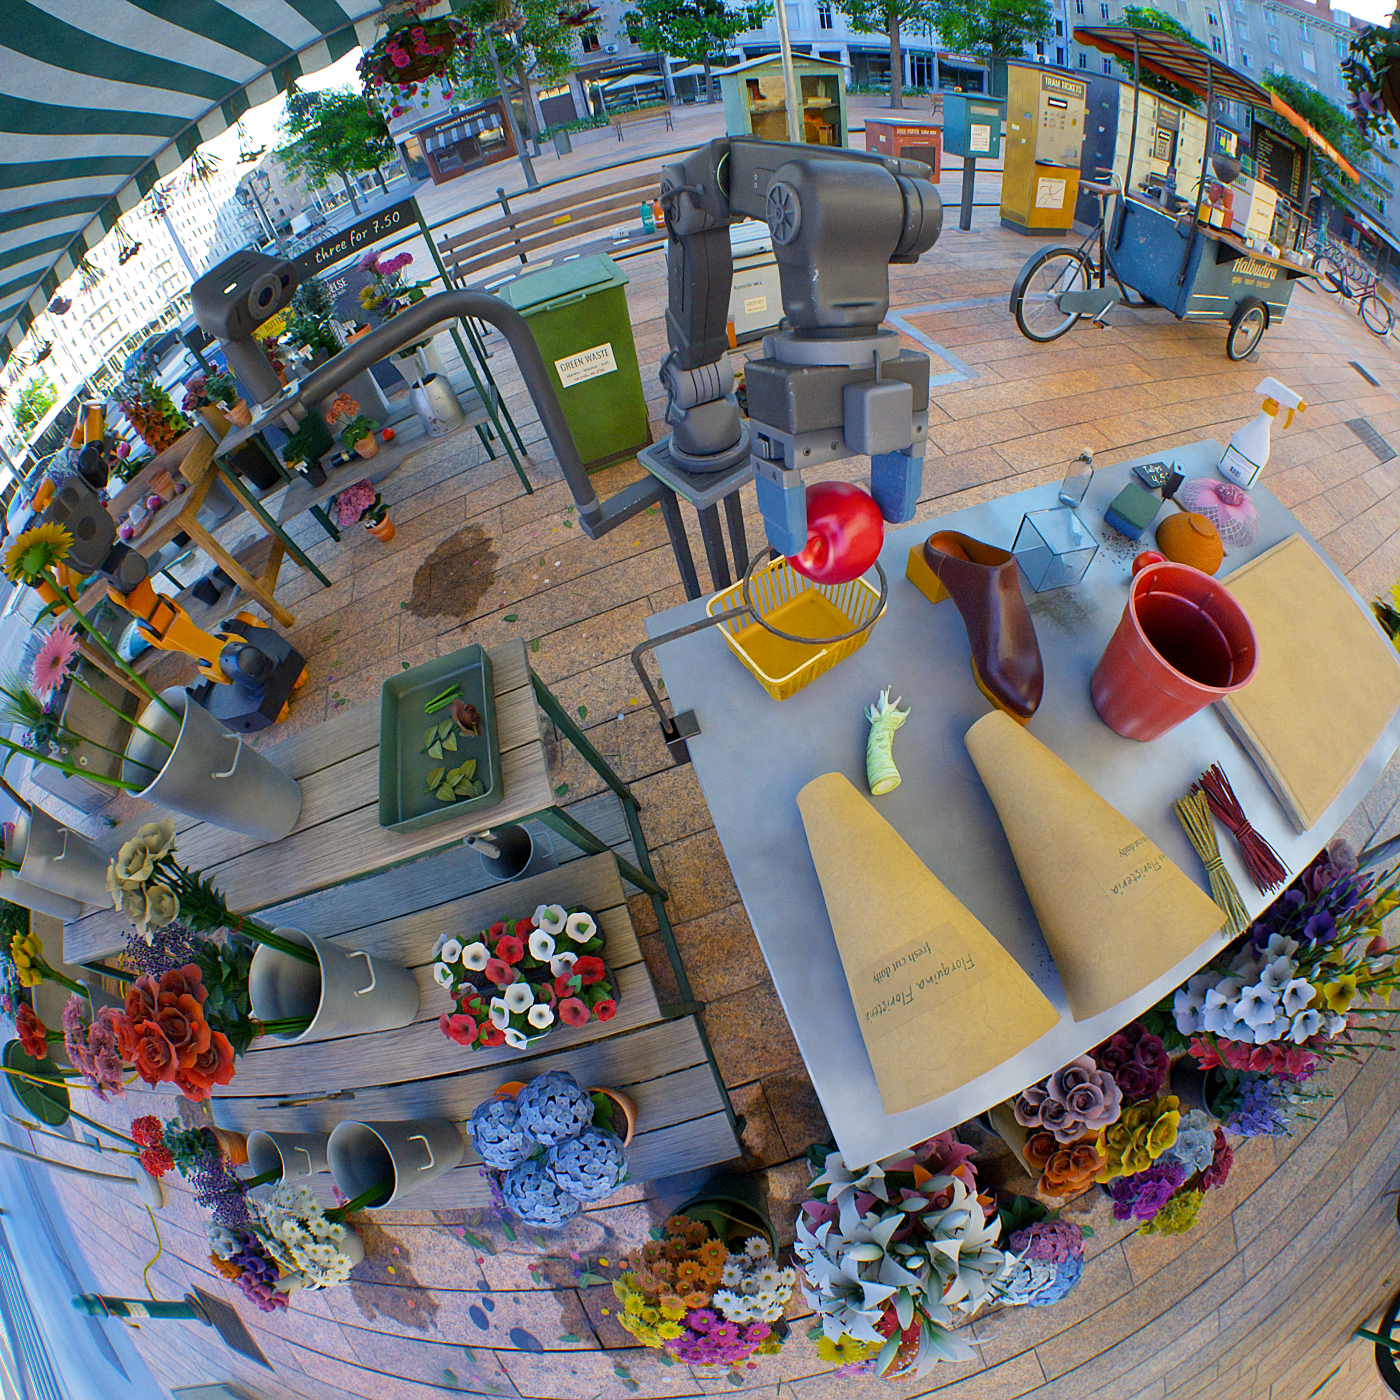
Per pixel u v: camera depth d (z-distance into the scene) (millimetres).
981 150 3033
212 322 273
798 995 482
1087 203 3500
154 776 564
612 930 848
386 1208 776
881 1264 393
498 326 544
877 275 236
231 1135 797
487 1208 993
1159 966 317
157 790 496
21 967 401
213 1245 495
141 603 1429
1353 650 527
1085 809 431
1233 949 615
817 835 502
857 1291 376
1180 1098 871
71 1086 666
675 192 392
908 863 448
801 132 2737
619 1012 778
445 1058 756
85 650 1636
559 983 694
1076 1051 408
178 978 382
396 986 755
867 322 245
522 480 2269
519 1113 622
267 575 2077
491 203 2862
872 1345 493
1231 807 472
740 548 1181
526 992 684
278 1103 603
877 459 341
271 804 685
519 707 790
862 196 201
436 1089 930
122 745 1969
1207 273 1934
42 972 472
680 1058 937
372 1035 780
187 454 1710
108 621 2011
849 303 241
